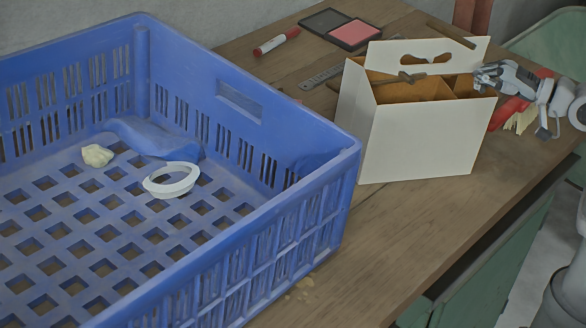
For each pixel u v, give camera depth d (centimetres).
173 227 100.0
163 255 95.8
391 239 105.5
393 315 96.5
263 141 102.0
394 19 159.7
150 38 109.3
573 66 225.6
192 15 141.1
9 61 94.7
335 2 162.5
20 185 102.7
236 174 109.4
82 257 93.9
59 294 89.0
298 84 134.3
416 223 108.9
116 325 66.8
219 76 102.5
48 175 105.1
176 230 99.6
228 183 108.6
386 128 108.2
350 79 113.5
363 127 110.2
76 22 120.7
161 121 116.6
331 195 91.9
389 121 107.5
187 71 106.8
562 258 230.2
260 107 126.8
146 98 115.4
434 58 119.6
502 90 106.1
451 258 105.7
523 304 213.0
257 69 136.8
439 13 229.1
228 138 119.0
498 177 120.3
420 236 106.8
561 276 104.0
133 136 112.1
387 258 102.4
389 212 110.0
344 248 102.8
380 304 95.7
